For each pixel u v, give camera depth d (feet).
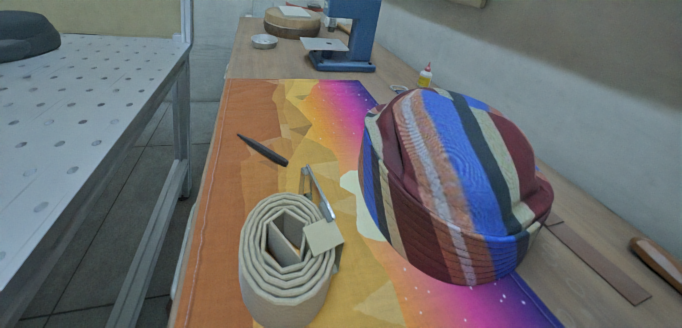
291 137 1.198
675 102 0.895
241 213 0.820
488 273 0.684
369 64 2.069
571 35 1.196
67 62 1.940
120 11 2.502
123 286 1.821
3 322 0.753
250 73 1.796
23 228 0.842
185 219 2.965
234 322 0.577
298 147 1.140
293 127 1.271
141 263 1.990
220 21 4.778
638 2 0.995
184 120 2.807
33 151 1.135
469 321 0.628
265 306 0.543
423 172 0.717
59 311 2.128
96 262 2.476
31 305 2.142
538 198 0.718
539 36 1.327
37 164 1.076
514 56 1.446
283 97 1.533
